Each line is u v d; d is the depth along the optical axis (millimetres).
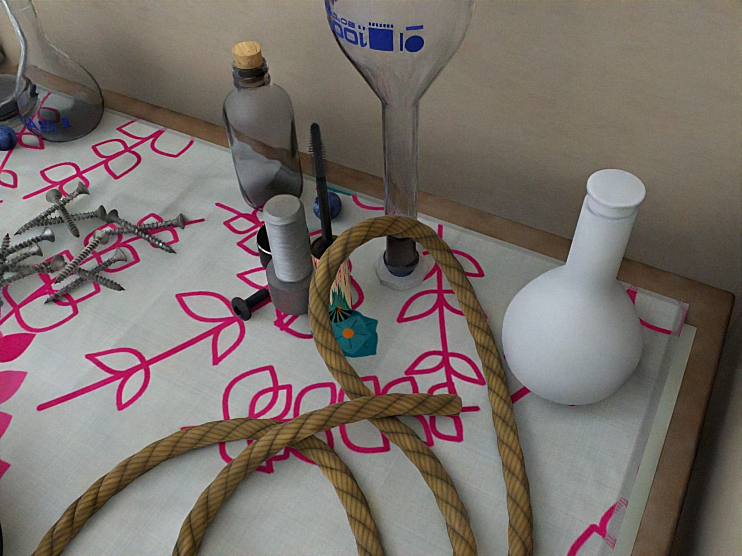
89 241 406
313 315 315
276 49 436
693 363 335
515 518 275
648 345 342
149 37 488
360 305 366
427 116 413
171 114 494
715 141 334
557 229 424
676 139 344
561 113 366
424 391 329
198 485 300
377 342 349
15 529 289
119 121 488
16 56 591
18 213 426
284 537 283
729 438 301
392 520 287
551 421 315
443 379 333
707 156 341
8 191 440
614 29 321
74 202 431
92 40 523
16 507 296
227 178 441
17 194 438
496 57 362
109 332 359
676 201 368
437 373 335
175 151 462
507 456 294
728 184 346
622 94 341
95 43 523
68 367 345
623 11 313
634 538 279
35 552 273
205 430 307
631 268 379
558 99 361
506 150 401
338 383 333
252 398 329
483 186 430
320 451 298
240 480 292
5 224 419
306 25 410
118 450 313
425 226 339
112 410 327
